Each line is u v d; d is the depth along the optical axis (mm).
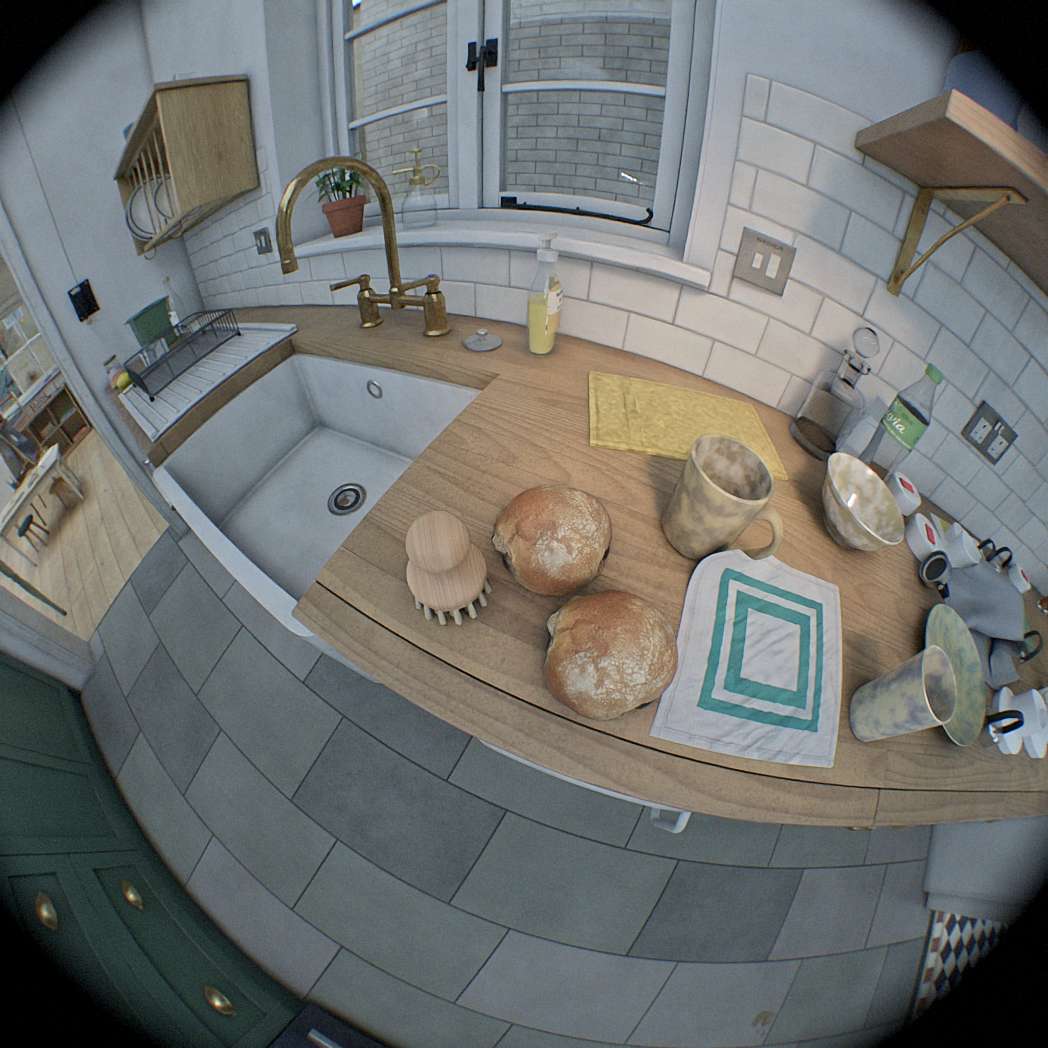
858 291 286
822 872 440
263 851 568
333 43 268
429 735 942
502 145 502
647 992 284
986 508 278
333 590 292
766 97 155
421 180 497
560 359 552
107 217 375
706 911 479
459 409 596
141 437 458
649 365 558
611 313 544
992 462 230
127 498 1505
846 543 306
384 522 341
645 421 446
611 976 356
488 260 558
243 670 994
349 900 524
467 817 775
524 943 473
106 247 446
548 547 266
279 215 293
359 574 304
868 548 275
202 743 767
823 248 279
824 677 227
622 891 589
